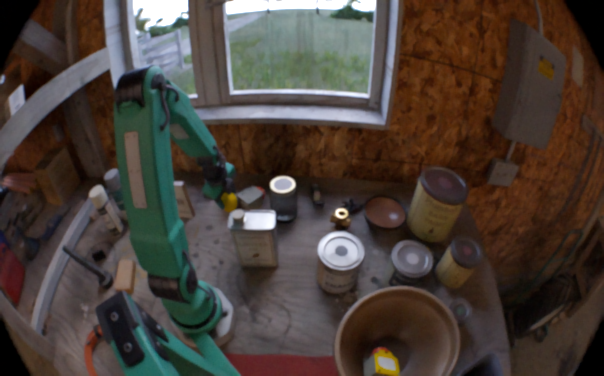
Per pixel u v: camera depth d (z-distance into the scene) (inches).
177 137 19.47
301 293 26.27
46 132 36.57
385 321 21.95
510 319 49.29
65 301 20.90
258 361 20.44
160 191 13.75
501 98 26.61
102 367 16.15
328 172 39.88
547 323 41.68
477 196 39.95
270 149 38.02
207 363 9.39
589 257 45.36
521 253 51.04
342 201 36.42
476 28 21.70
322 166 39.26
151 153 12.78
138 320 4.71
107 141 38.43
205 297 19.00
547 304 33.53
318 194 34.46
